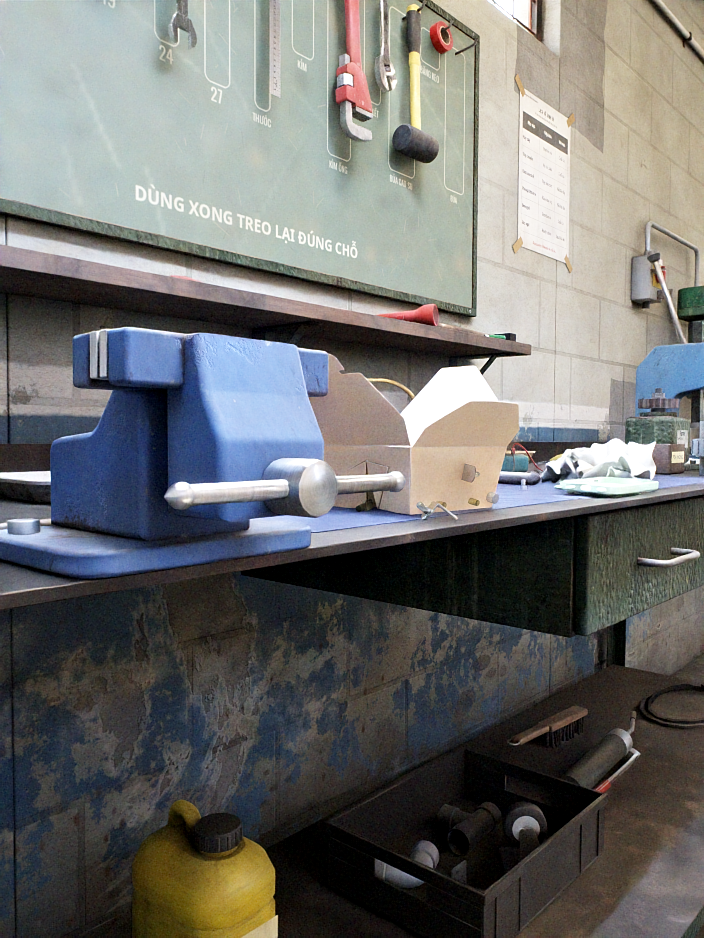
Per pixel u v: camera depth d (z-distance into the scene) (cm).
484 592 95.4
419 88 162.9
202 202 127.0
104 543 41.3
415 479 69.1
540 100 212.8
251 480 39.1
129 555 39.3
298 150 143.0
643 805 156.9
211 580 132.7
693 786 165.6
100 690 117.4
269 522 51.7
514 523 69.6
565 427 231.0
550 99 217.6
